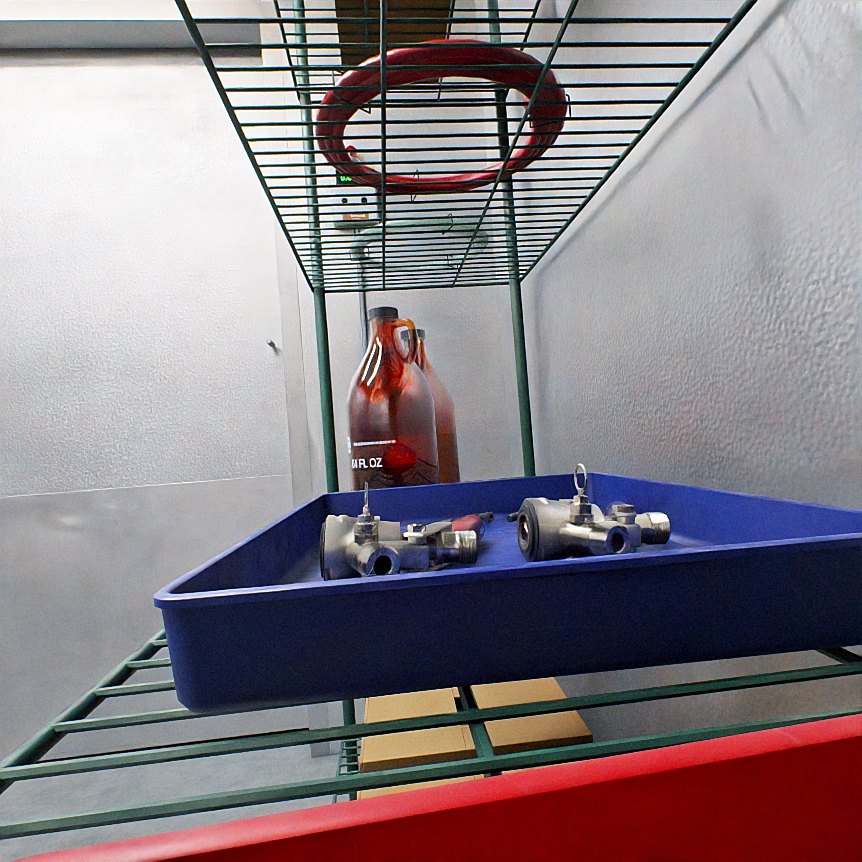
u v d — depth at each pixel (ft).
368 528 1.060
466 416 4.949
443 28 3.326
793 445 1.522
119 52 5.116
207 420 5.094
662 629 0.655
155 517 5.019
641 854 0.263
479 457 4.950
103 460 4.996
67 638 4.917
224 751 0.569
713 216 1.799
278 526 1.216
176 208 5.123
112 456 5.004
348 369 4.861
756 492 1.688
